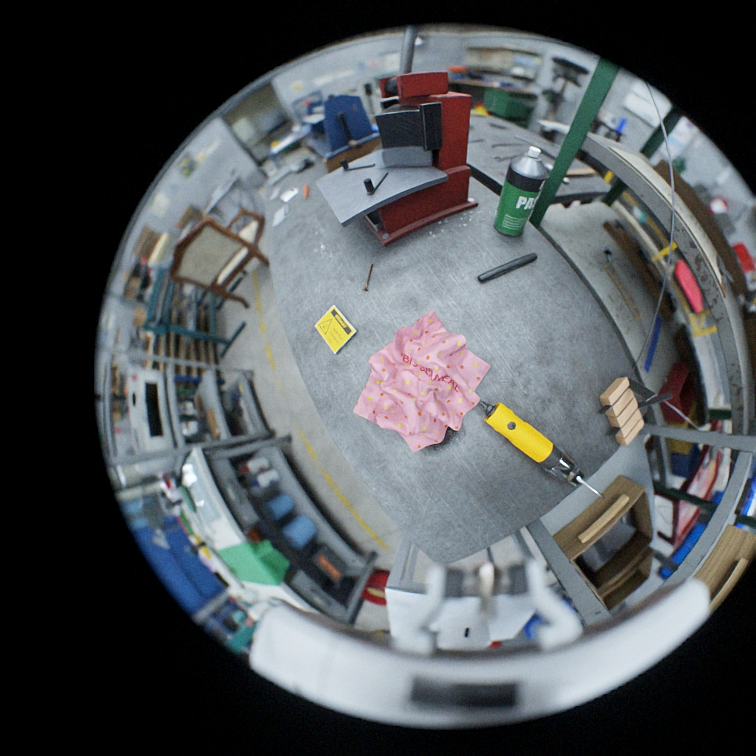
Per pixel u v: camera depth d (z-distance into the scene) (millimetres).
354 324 332
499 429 285
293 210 362
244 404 1015
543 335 332
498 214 308
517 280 340
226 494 423
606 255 383
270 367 1177
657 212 122
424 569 1069
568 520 352
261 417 1147
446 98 90
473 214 352
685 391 331
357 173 235
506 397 324
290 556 861
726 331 98
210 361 1058
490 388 325
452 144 191
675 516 292
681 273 795
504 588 306
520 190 224
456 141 186
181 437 343
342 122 197
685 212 96
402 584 308
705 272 100
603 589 247
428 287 337
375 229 332
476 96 1151
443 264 341
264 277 1240
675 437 228
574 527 326
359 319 333
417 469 315
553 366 328
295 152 1519
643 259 370
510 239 347
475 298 336
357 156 366
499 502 310
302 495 918
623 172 119
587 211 396
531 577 50
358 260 343
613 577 238
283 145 529
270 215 365
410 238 346
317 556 738
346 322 325
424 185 234
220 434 682
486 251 344
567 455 272
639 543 272
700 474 310
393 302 335
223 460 509
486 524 306
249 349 1188
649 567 238
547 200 303
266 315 1209
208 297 1243
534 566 55
